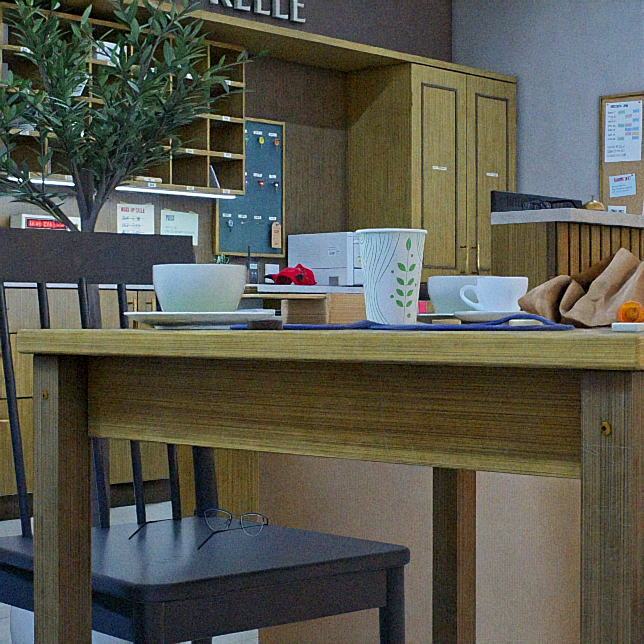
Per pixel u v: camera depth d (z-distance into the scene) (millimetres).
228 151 6523
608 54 7342
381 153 7186
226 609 1706
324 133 7230
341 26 7351
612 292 1626
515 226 4700
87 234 2106
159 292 1533
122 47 2545
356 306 1770
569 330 1384
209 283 1510
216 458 4344
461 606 2050
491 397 1198
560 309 1630
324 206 7231
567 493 2258
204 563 1761
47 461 1547
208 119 6305
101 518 2054
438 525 2065
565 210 4570
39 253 2048
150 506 5826
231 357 1337
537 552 2273
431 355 1177
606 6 7348
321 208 7215
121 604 1678
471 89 7410
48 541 1547
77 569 1554
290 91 7051
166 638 1649
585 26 7433
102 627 1709
